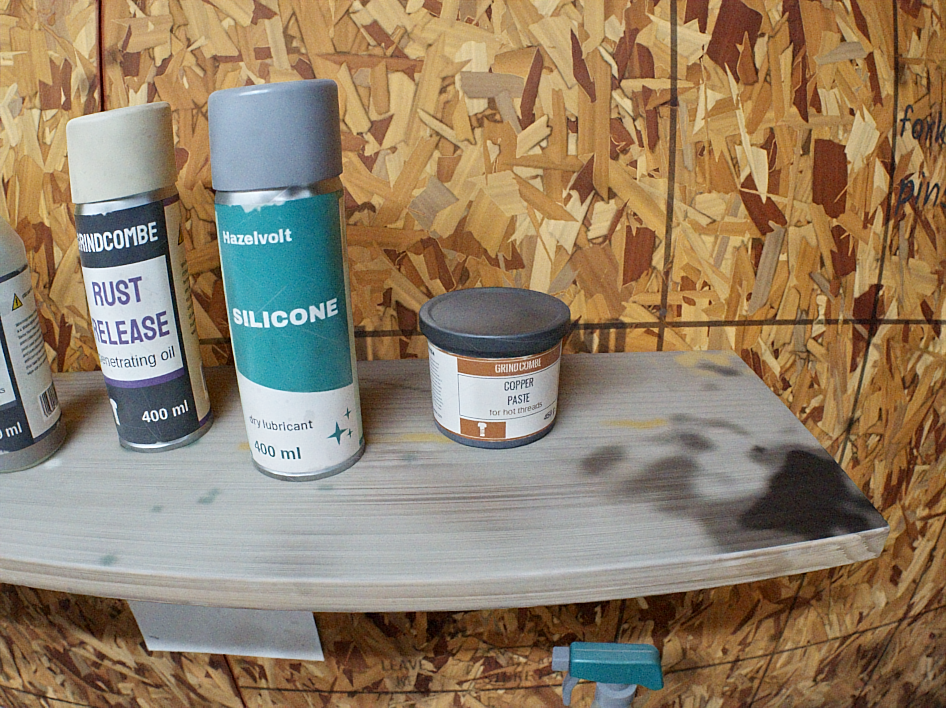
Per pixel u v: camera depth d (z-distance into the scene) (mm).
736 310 489
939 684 765
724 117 427
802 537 285
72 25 373
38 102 394
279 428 331
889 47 398
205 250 453
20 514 303
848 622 657
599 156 438
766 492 322
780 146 435
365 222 452
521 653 631
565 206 452
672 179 446
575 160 439
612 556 285
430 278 470
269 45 396
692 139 434
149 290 335
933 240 467
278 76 406
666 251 468
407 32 398
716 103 423
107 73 392
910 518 595
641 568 279
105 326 336
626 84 417
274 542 297
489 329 351
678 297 483
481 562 285
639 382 447
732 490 326
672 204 453
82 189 304
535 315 369
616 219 457
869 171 442
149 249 328
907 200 451
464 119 425
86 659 636
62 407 423
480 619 608
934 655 722
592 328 491
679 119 428
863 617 657
